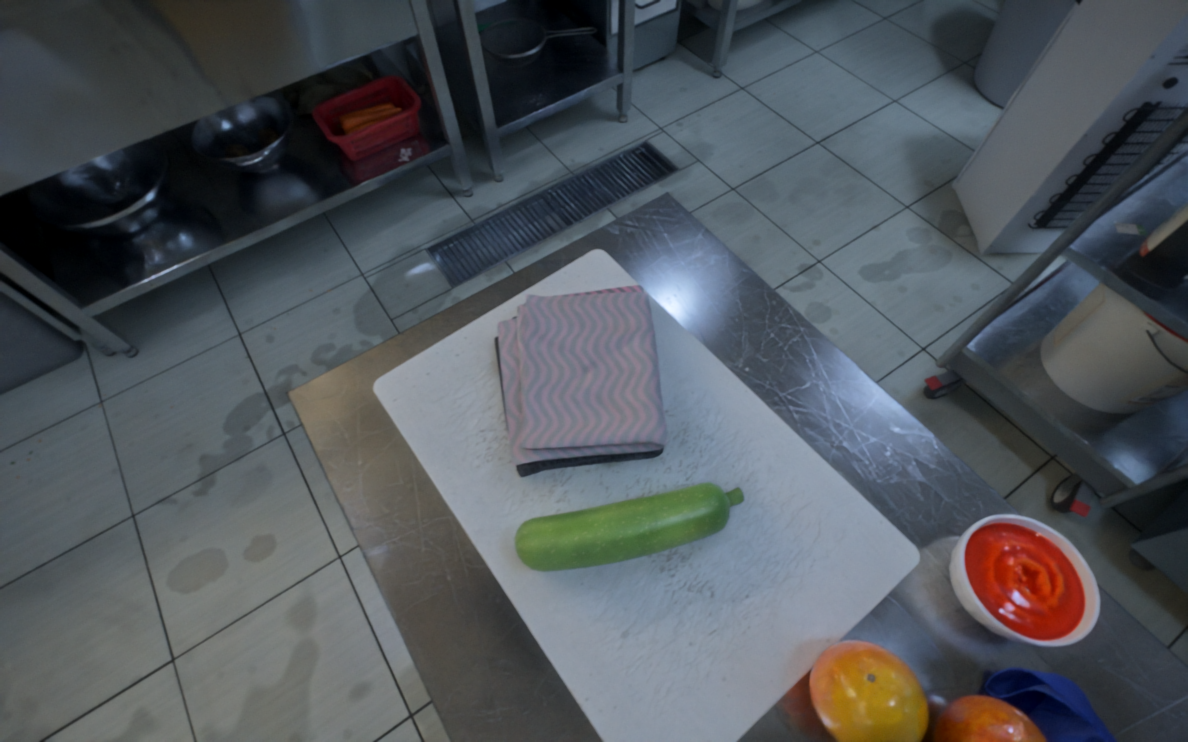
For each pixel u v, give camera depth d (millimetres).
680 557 478
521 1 2160
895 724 363
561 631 453
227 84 1288
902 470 524
